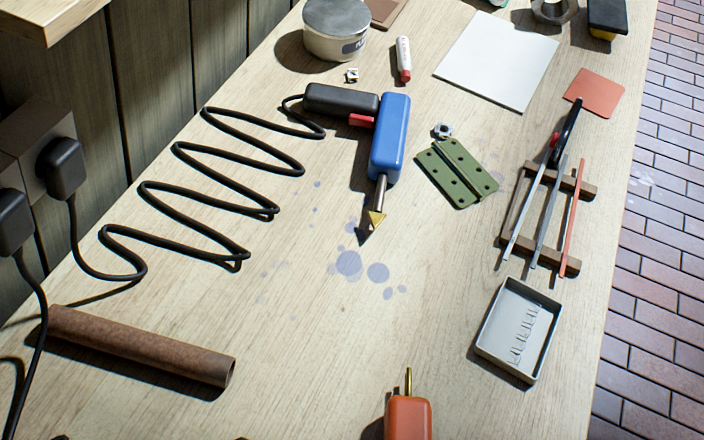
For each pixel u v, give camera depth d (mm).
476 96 1090
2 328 730
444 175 952
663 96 2535
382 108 991
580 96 1113
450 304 809
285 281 808
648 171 2238
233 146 956
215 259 815
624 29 1206
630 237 2027
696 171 2262
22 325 734
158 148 960
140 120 893
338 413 702
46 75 700
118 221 845
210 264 814
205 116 989
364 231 873
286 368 731
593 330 804
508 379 749
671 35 2837
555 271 860
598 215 935
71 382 696
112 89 815
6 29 431
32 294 762
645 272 1939
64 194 657
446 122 1038
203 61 1005
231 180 903
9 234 600
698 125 2443
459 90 1096
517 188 945
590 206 945
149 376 709
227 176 915
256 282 803
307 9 1118
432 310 801
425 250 862
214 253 818
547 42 1210
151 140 935
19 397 668
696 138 2390
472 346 773
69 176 654
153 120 923
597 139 1046
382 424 699
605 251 891
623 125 1077
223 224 858
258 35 1158
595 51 1214
